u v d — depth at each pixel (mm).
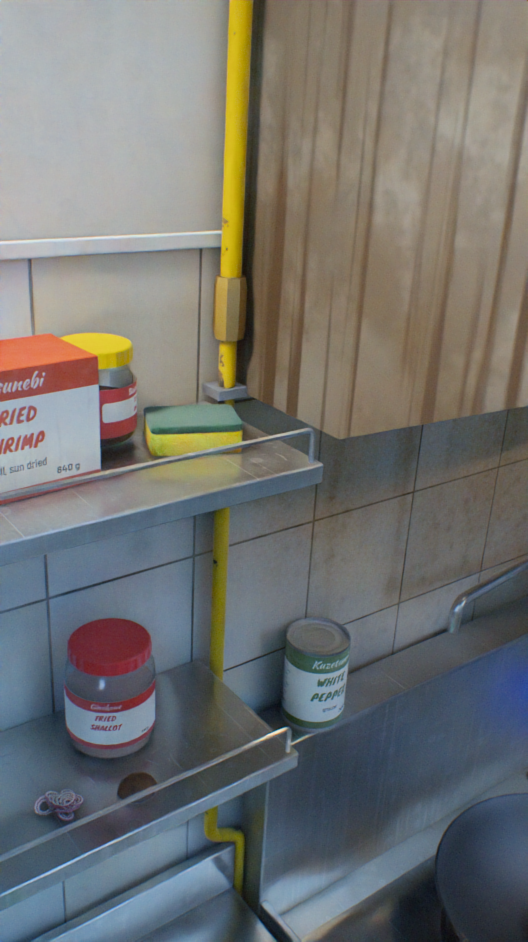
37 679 1046
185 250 961
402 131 769
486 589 1365
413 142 761
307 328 928
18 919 1168
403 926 1358
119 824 917
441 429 1338
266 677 1298
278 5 866
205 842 1349
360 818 1459
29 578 989
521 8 652
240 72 887
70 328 911
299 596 1278
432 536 1421
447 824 1616
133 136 879
